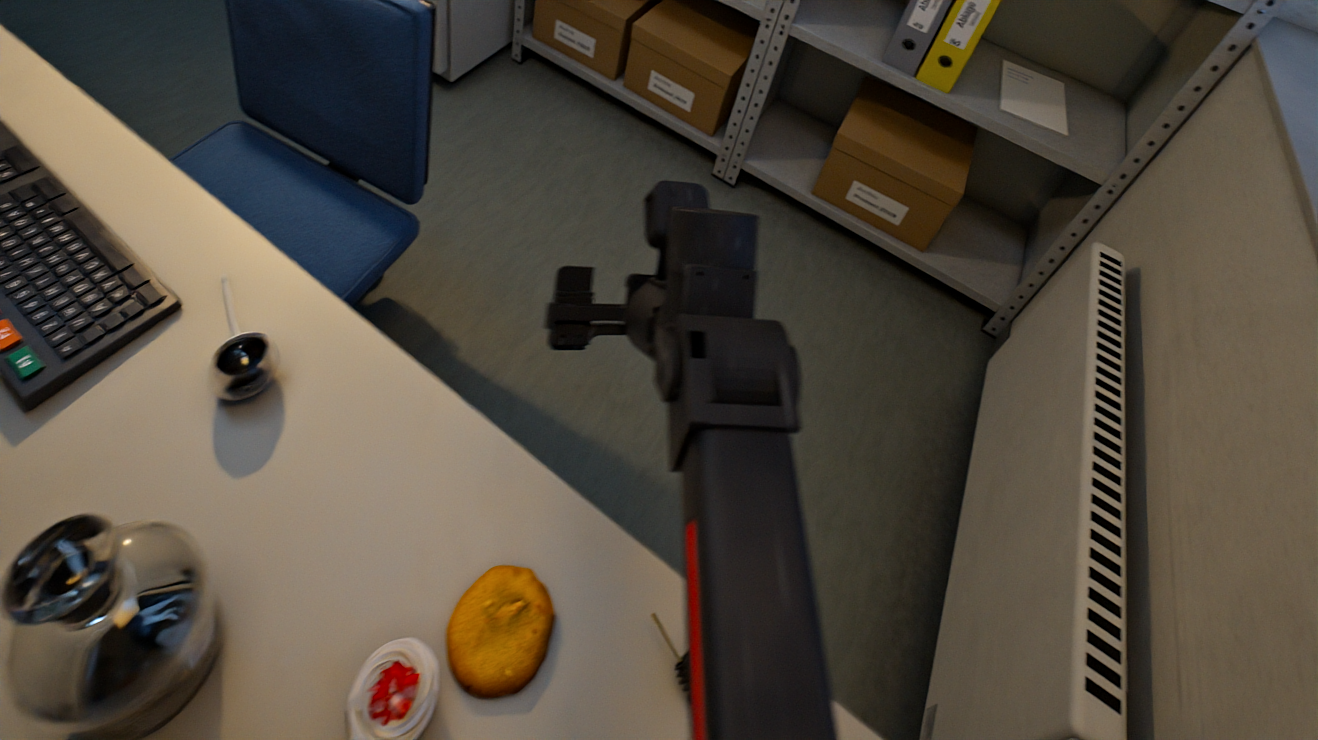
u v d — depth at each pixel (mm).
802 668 273
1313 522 638
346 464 673
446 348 1494
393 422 710
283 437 682
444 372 1453
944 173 1699
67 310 715
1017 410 1182
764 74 1770
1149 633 770
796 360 386
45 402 668
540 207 1834
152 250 808
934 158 1736
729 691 263
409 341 1491
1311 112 1018
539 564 638
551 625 599
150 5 2176
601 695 576
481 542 644
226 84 1974
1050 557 862
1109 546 815
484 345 1514
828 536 1341
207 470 649
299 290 802
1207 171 1141
